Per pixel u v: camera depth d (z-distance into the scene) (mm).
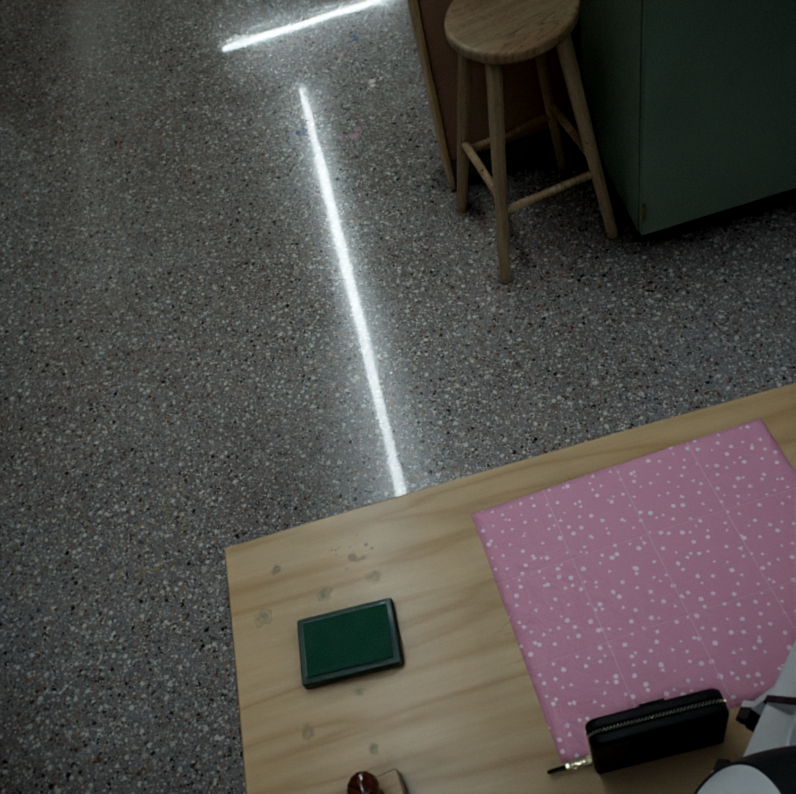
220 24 3331
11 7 3636
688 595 919
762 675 867
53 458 2366
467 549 990
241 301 2554
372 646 935
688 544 947
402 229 2592
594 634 914
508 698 896
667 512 970
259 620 991
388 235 2589
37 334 2628
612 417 2120
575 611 930
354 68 3046
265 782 897
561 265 2405
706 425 1020
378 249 2566
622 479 1001
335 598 988
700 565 933
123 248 2766
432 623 952
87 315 2635
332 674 930
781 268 2266
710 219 2395
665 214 2256
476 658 923
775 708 633
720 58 1942
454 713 898
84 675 2015
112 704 1966
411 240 2561
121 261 2736
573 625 923
